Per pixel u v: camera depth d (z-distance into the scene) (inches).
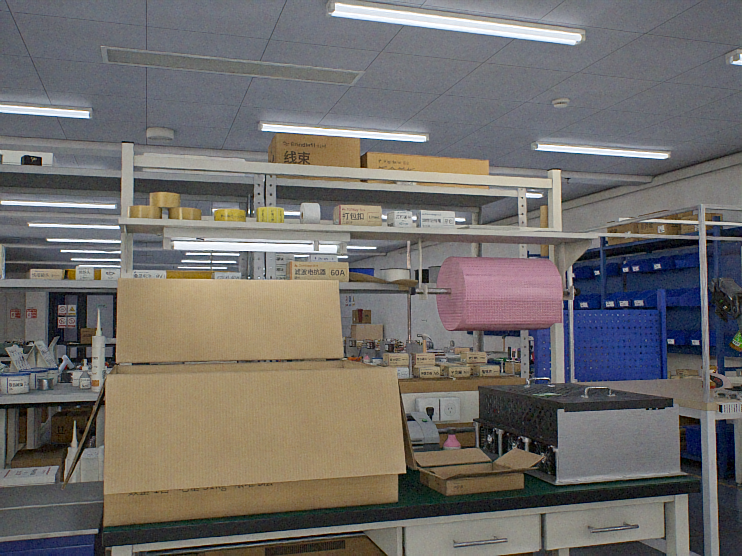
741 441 211.88
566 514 87.05
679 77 169.49
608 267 285.07
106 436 69.83
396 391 79.51
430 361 135.69
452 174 114.92
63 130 213.72
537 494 83.43
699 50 152.39
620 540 89.05
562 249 115.31
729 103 190.36
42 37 143.44
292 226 96.53
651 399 91.88
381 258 623.28
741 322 131.71
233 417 73.78
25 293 835.21
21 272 835.05
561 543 86.66
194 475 71.02
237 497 74.67
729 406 120.06
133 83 171.62
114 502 71.21
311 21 136.44
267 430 74.34
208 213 382.33
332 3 126.15
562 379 118.67
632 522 89.67
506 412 112.27
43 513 76.09
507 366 235.07
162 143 230.13
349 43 147.44
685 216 238.36
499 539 82.55
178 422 72.13
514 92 180.07
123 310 95.34
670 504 91.20
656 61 158.80
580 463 88.57
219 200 133.85
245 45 148.21
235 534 73.23
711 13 133.84
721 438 220.92
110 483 68.70
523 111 196.69
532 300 105.98
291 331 100.95
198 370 96.11
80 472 110.50
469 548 83.18
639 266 261.64
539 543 86.81
